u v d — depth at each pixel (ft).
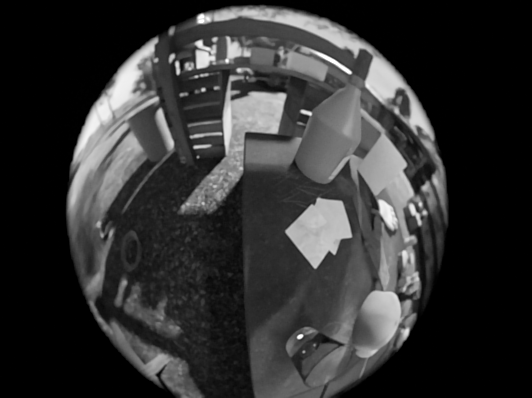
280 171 1.026
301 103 1.990
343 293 0.608
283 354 0.407
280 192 0.923
